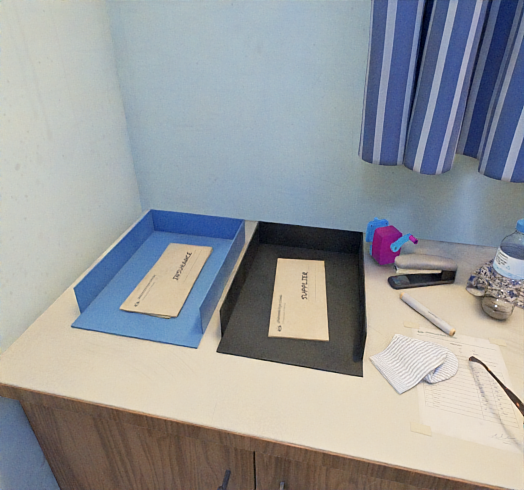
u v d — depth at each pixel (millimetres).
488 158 669
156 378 586
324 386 576
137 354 626
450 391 569
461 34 575
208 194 1010
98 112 849
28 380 582
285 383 580
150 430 594
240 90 868
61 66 728
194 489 650
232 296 695
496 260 670
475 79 728
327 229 856
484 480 463
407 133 703
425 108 649
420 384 579
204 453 593
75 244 812
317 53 800
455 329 678
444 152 665
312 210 970
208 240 920
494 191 856
